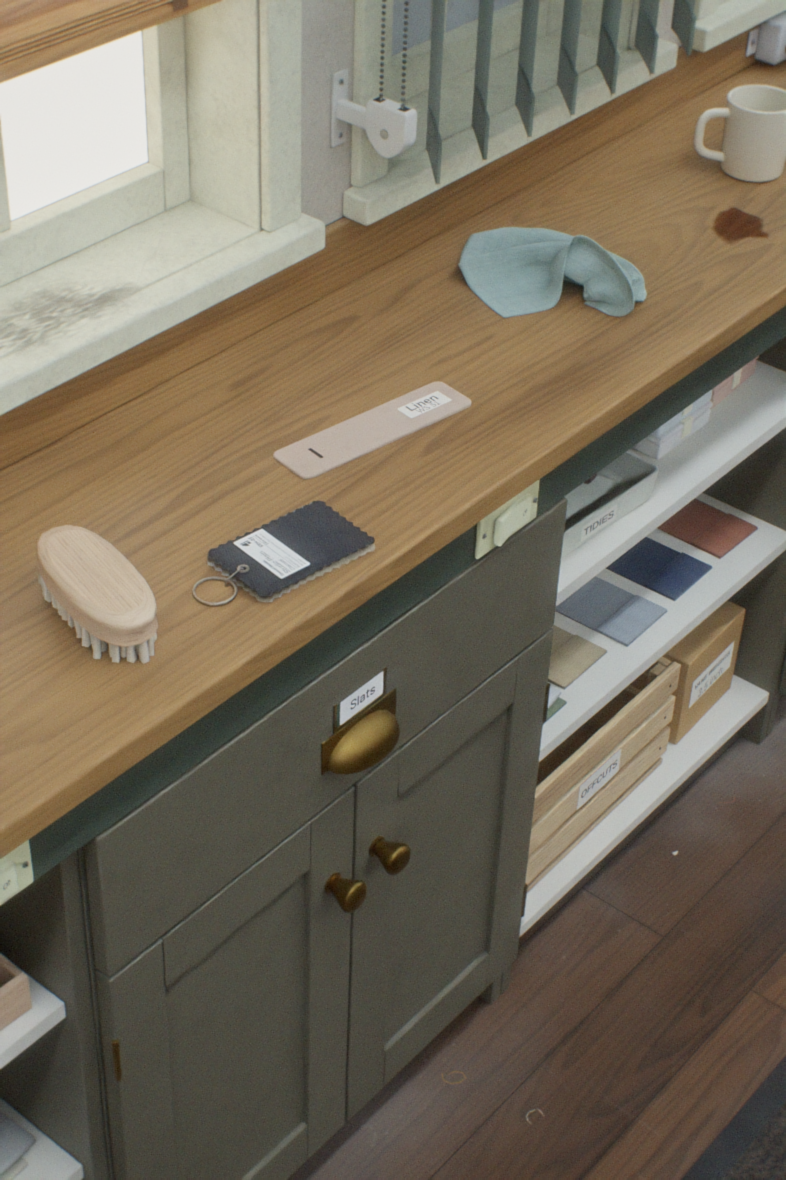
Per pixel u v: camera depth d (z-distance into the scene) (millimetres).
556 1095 2149
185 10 1602
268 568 1509
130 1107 1627
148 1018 1587
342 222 1857
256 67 1675
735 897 2399
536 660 1889
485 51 1826
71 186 1712
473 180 1999
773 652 2528
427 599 1661
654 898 2393
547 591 1841
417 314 1858
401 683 1686
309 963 1781
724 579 2330
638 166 2141
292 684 1541
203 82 1728
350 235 1869
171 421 1691
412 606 1643
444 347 1810
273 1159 1902
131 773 1414
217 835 1548
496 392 1749
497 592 1758
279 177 1741
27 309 1641
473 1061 2182
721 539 2388
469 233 1998
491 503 1634
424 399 1728
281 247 1754
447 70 2051
